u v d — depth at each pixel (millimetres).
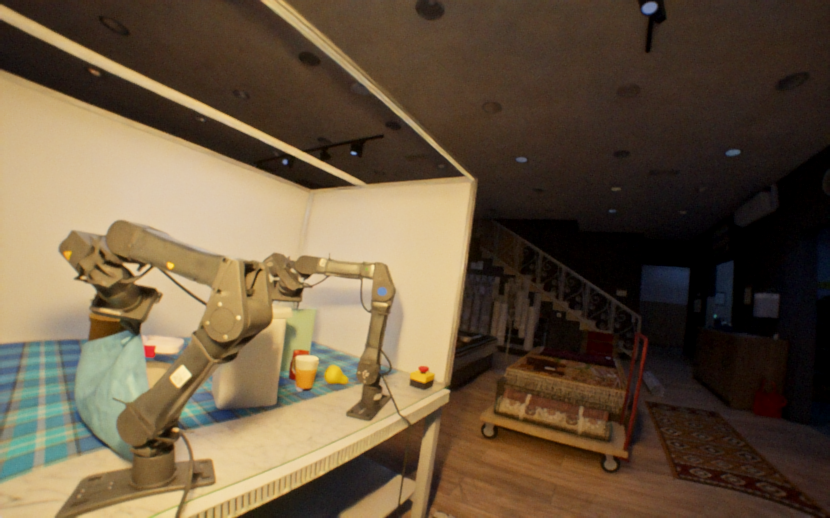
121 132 909
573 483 1481
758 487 1323
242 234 1400
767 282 3115
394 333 1302
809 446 1798
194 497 361
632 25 1548
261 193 1470
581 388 2230
